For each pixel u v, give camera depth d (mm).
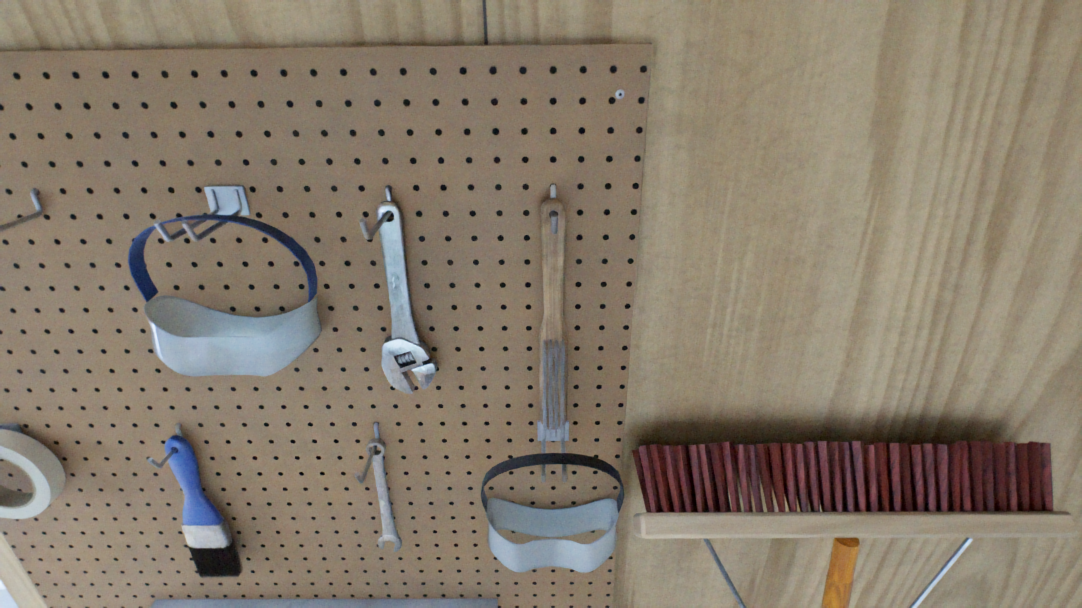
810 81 538
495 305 621
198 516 735
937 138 562
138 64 512
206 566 774
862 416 718
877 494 658
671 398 707
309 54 507
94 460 726
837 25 517
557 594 840
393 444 711
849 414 717
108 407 687
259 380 668
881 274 629
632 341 670
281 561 810
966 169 575
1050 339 666
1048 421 720
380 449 715
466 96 523
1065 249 614
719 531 642
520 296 616
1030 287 635
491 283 609
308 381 669
